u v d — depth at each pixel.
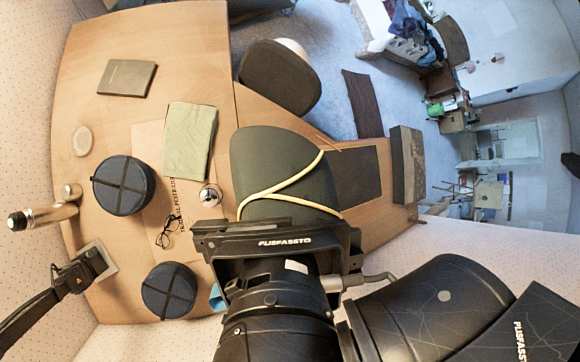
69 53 0.336
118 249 0.428
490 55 1.211
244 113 0.594
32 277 0.171
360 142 0.770
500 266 0.311
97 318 0.352
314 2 1.620
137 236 0.457
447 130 2.353
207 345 0.379
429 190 2.255
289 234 0.107
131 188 0.374
